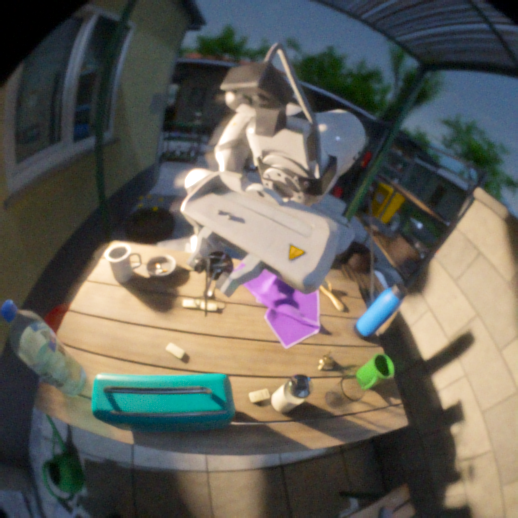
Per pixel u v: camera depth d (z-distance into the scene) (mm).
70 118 451
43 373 185
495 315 598
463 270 769
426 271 987
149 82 1061
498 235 581
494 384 545
